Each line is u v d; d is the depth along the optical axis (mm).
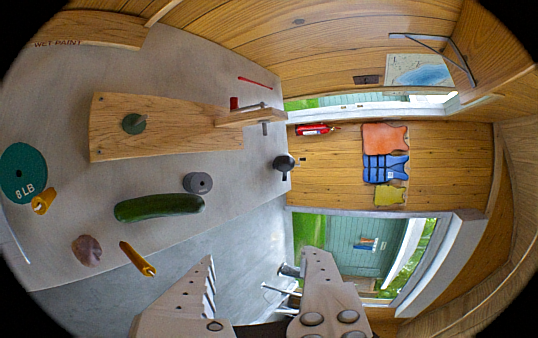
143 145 216
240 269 1681
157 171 253
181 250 1118
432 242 1567
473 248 981
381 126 1727
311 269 69
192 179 288
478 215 1077
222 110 353
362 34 282
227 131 370
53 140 102
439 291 1138
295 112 1920
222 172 383
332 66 515
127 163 208
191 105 285
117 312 425
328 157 2233
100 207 165
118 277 617
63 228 104
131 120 192
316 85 735
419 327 1059
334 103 4125
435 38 190
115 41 123
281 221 2516
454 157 1415
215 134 341
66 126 117
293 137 2416
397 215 1813
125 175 205
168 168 271
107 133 165
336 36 312
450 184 1480
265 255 2131
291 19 246
